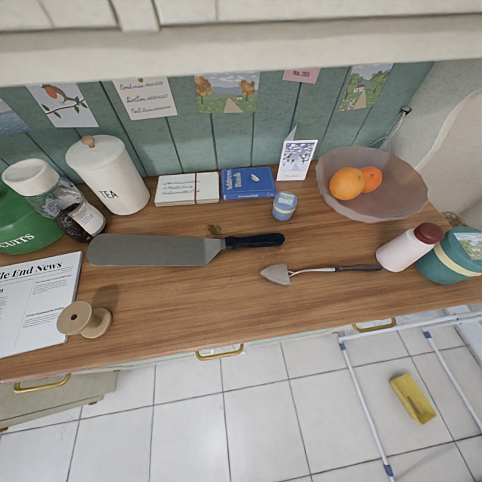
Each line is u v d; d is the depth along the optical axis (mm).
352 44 194
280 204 434
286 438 924
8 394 554
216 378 1043
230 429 940
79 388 794
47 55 169
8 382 312
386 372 1059
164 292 383
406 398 999
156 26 152
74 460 885
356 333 1158
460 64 381
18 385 397
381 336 1150
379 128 533
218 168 564
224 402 992
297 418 962
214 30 172
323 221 473
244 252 429
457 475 864
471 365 1076
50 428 940
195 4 145
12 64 170
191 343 337
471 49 213
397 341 1136
